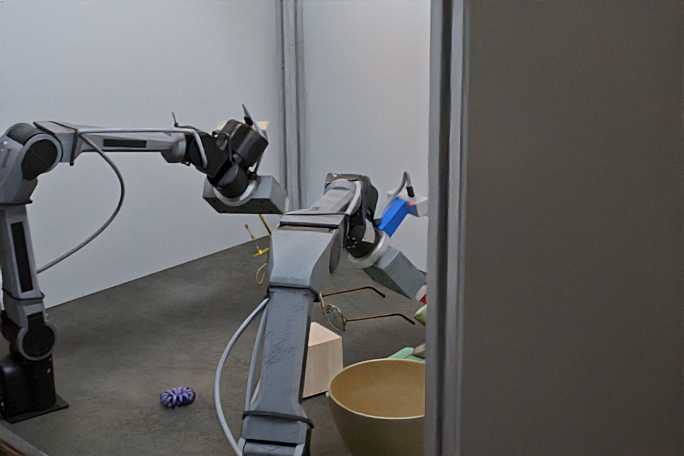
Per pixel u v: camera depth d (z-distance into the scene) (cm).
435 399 122.3
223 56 248.8
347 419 171.0
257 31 253.4
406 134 243.0
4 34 214.4
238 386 203.3
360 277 246.0
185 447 185.3
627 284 136.3
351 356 213.2
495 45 111.0
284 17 253.8
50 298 233.4
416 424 168.6
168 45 238.9
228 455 183.0
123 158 237.6
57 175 228.3
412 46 236.4
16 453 193.0
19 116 220.0
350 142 254.7
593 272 130.9
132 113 236.7
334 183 188.3
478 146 112.6
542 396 129.6
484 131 112.7
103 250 239.4
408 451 170.8
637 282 137.7
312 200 267.3
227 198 209.7
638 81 128.5
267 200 210.3
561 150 121.8
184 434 188.9
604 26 122.0
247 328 224.2
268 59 257.2
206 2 242.8
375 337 220.2
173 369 209.3
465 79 109.8
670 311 144.4
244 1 249.3
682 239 142.4
